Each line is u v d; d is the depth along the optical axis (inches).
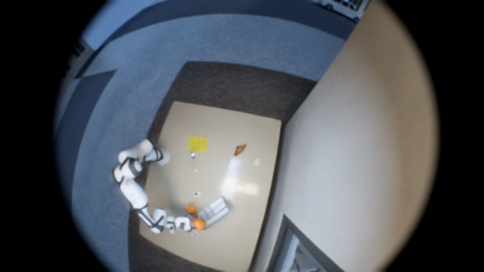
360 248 6.52
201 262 31.35
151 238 33.00
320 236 13.88
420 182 3.41
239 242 34.92
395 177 6.16
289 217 27.86
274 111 89.58
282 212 34.64
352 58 14.23
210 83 97.94
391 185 6.36
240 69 102.84
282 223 32.39
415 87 4.37
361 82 12.64
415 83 4.29
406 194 4.43
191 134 47.31
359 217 8.86
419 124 4.26
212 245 34.23
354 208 10.19
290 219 26.84
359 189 10.54
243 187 41.42
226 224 37.15
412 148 4.87
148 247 55.50
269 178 42.36
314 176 22.74
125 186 17.52
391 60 6.73
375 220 6.64
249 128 48.08
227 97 93.26
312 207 19.65
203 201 39.62
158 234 34.04
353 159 13.08
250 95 93.80
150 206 37.70
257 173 42.93
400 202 4.76
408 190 4.36
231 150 45.45
